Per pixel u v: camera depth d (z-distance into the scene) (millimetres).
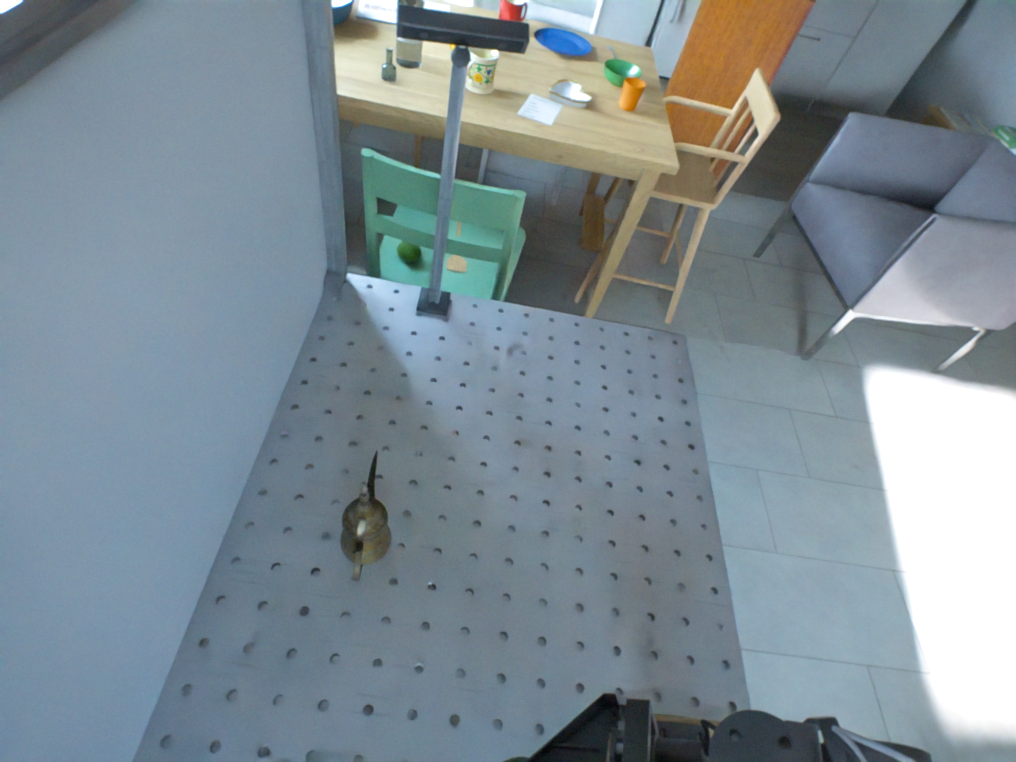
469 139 1636
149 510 541
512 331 1086
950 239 1802
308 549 765
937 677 1582
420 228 1326
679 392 1068
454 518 830
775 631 1579
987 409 2329
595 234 2139
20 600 385
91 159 380
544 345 1079
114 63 387
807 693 1490
